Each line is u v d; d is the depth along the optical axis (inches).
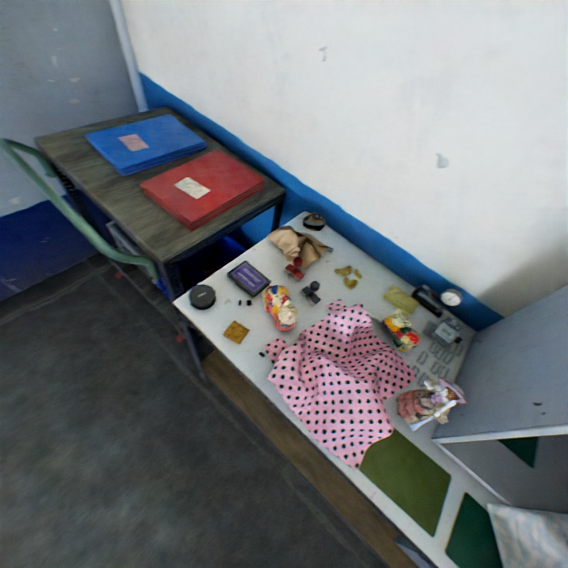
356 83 26.13
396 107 25.09
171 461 45.30
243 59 32.74
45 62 38.67
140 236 30.24
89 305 57.82
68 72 41.17
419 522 21.21
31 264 54.92
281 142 36.28
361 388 23.45
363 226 35.44
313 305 30.61
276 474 46.89
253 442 48.97
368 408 22.87
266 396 24.82
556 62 17.65
